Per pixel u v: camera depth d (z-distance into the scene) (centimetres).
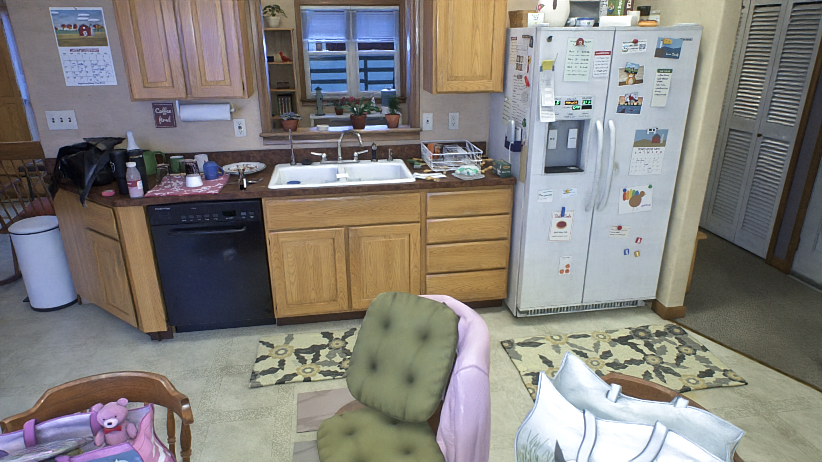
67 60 304.9
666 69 282.5
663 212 313.9
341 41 626.7
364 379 178.9
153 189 287.3
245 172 316.7
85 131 319.8
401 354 174.0
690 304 351.0
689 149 300.8
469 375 151.7
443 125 354.7
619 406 134.1
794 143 383.5
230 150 337.6
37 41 299.4
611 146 286.5
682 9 299.3
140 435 124.0
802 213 377.9
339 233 303.3
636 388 143.3
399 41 640.1
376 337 181.5
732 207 446.9
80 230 314.7
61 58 304.0
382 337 180.5
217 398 263.0
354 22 622.4
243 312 311.0
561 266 315.1
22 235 327.4
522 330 321.5
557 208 301.3
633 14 309.4
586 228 309.0
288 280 308.8
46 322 333.7
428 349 171.0
